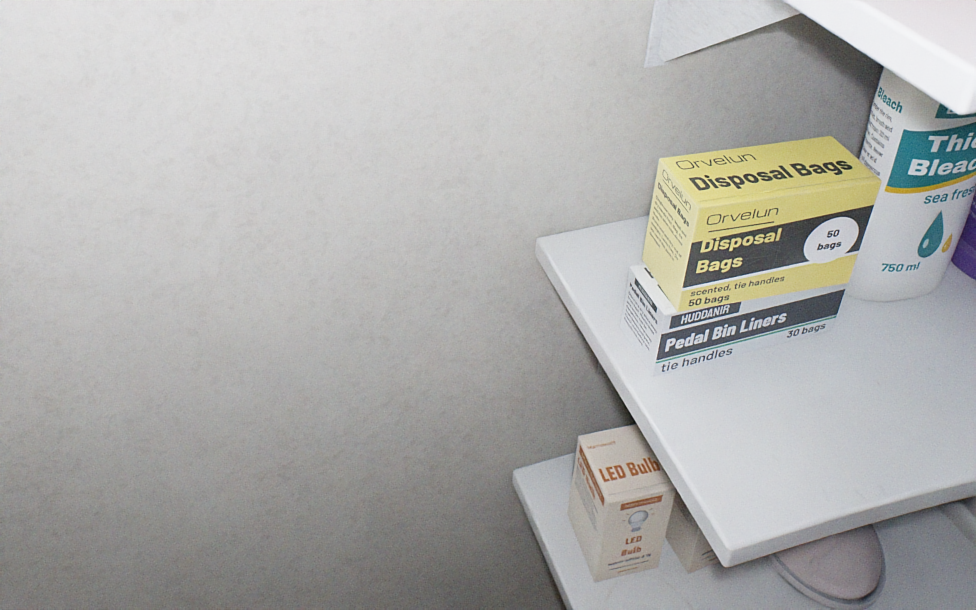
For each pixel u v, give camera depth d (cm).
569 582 76.0
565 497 82.7
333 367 71.3
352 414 74.6
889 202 61.5
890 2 34.9
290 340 68.5
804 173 55.8
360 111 60.5
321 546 81.7
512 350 77.1
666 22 64.2
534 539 92.1
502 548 91.0
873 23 34.3
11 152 54.0
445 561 89.0
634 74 66.6
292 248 64.3
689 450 54.7
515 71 63.0
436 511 84.6
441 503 84.3
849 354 61.5
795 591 76.0
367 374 72.9
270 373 69.5
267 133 59.0
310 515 79.1
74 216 57.4
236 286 64.3
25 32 50.8
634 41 65.0
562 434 85.1
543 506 81.9
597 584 75.9
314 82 58.3
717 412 57.1
